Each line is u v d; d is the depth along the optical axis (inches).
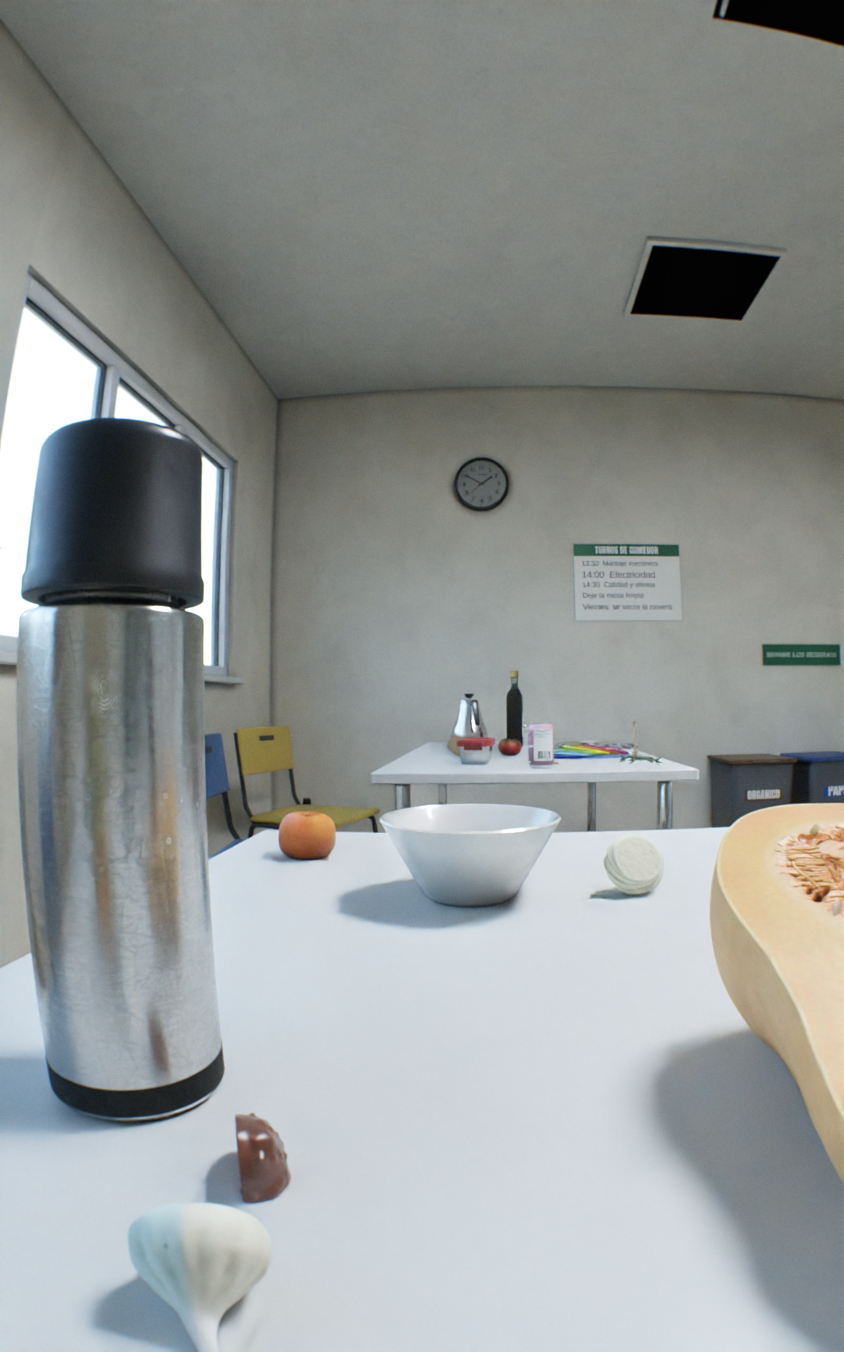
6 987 13.14
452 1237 6.82
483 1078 10.80
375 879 25.09
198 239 92.83
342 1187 7.78
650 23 52.76
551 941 17.92
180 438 9.89
